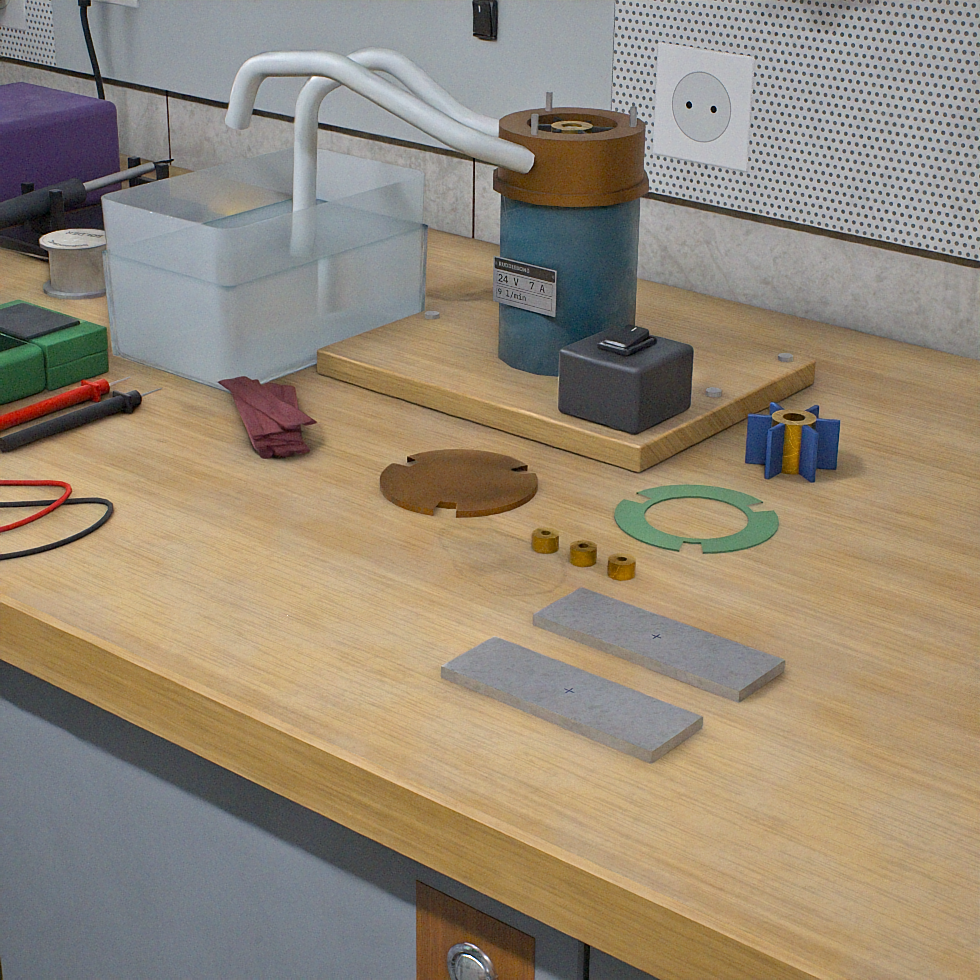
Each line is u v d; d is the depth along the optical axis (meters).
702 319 1.421
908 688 0.926
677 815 0.824
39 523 1.084
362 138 1.655
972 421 1.243
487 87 1.540
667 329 1.344
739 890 0.775
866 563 1.051
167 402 1.256
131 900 1.049
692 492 1.132
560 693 0.906
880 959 0.736
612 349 1.172
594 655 0.952
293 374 1.306
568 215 1.213
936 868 0.791
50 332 1.278
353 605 0.998
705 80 1.411
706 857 0.796
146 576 1.026
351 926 0.935
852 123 1.348
